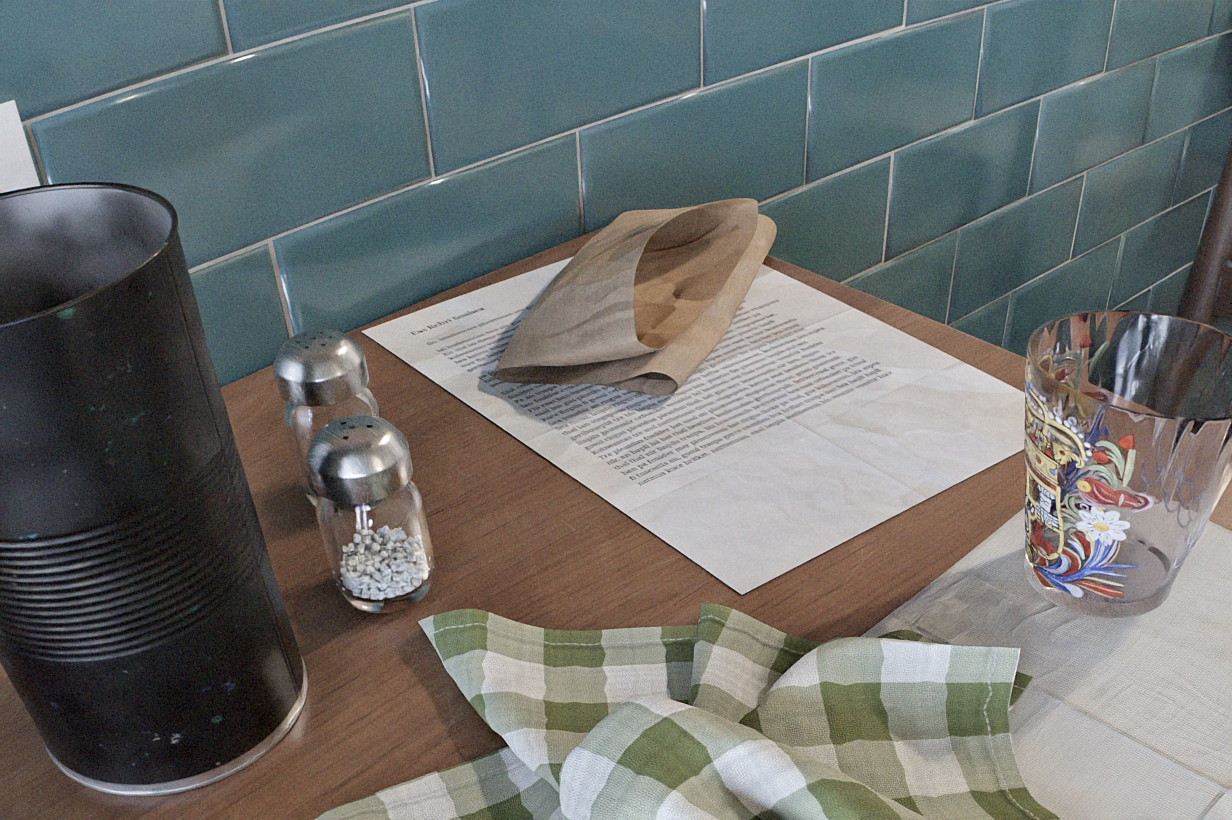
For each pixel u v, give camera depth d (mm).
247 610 437
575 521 571
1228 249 904
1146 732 475
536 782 457
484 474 597
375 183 664
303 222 647
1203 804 450
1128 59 1122
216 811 453
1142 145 1233
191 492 391
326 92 612
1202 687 492
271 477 599
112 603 394
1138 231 1326
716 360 666
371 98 632
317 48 595
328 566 551
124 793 457
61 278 409
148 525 383
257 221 628
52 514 364
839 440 613
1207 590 533
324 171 638
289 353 526
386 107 641
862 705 448
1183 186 1344
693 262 729
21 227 393
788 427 621
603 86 732
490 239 740
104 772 450
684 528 565
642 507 576
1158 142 1253
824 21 828
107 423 354
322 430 483
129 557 386
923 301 1104
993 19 951
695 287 705
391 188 673
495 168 713
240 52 571
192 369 376
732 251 723
